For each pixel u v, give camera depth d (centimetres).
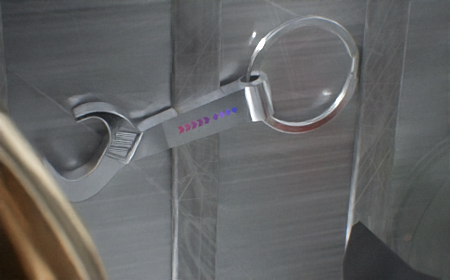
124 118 21.1
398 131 24.6
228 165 23.3
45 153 21.3
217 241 24.1
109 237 22.9
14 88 20.6
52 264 7.0
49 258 7.1
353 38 23.0
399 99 24.0
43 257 7.3
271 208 24.2
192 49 21.4
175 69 21.5
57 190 5.1
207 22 21.2
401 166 25.1
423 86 24.3
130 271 23.5
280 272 25.2
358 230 13.9
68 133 21.4
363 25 22.9
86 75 21.0
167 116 21.6
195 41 21.3
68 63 20.7
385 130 24.2
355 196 24.8
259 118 22.1
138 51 21.2
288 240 24.8
